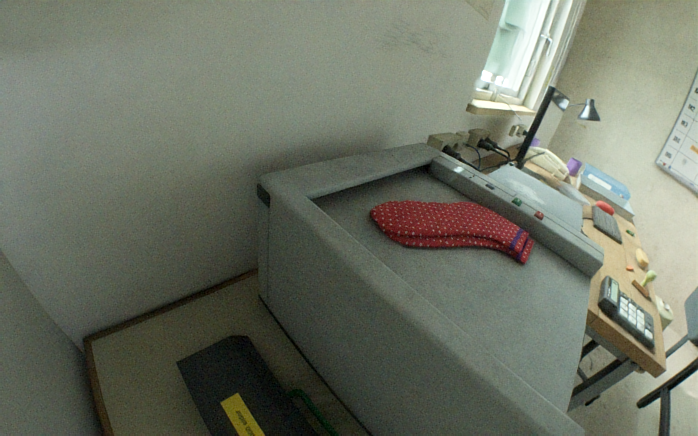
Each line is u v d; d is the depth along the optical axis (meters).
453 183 0.439
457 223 0.324
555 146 1.877
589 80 1.534
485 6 0.539
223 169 0.347
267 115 0.349
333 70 0.378
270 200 0.295
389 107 0.514
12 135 0.153
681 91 1.031
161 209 0.311
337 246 0.230
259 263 0.379
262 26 0.275
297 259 0.283
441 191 0.424
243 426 0.224
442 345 0.166
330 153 0.474
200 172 0.325
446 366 0.164
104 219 0.262
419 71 0.514
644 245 1.464
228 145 0.333
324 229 0.245
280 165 0.412
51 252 0.226
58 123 0.183
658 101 1.187
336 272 0.233
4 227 0.174
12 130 0.151
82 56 0.171
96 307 0.300
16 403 0.110
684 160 1.121
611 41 1.314
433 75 0.554
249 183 0.390
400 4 0.383
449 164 0.451
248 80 0.303
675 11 0.861
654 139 1.278
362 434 0.290
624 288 0.520
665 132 1.202
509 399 0.135
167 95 0.249
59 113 0.180
